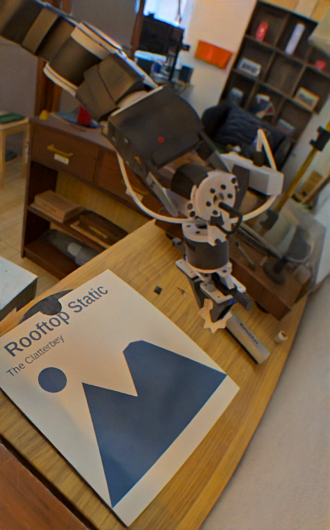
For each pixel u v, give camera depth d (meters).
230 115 1.496
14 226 1.638
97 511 0.383
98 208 1.187
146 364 0.456
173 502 0.386
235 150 1.201
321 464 0.235
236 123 1.477
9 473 0.239
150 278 0.535
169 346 0.470
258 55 1.088
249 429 0.425
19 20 0.191
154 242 0.580
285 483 0.281
